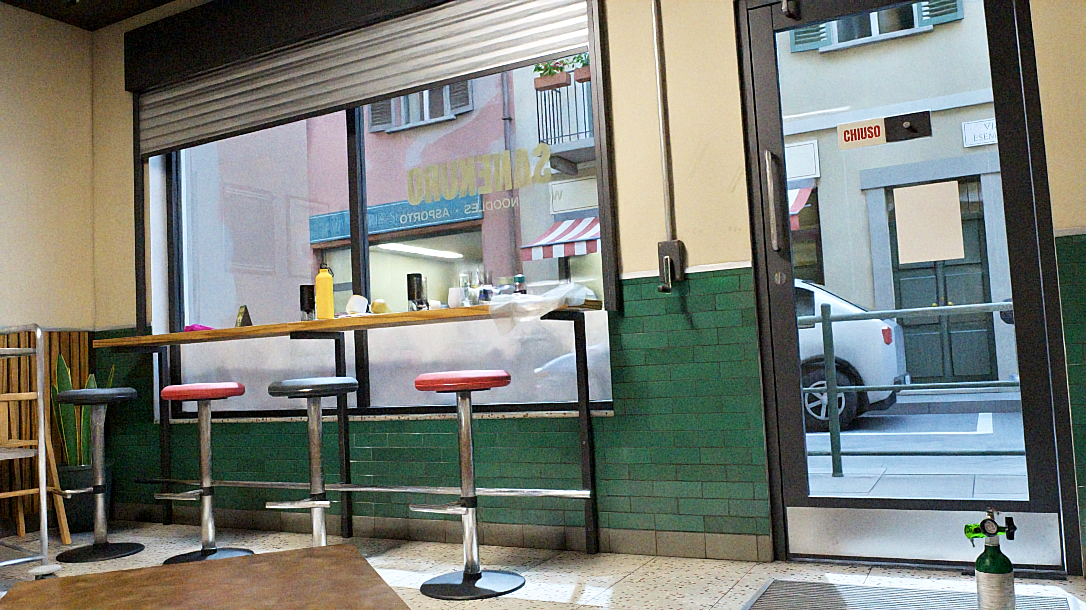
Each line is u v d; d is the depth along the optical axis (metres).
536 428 3.612
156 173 4.894
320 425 3.350
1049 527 2.753
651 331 3.387
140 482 4.536
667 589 2.856
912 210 3.003
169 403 4.851
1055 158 2.753
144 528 4.546
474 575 3.013
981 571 1.949
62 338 4.835
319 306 3.754
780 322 3.189
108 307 4.974
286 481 4.264
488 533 3.702
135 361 4.838
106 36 5.079
